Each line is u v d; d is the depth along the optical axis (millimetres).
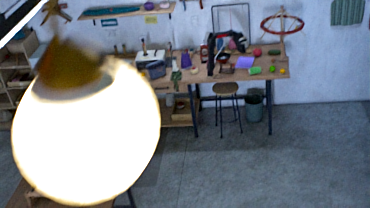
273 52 4561
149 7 4512
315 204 3896
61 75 511
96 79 535
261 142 4714
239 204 4016
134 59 4925
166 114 5065
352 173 4151
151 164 4655
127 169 552
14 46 5194
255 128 4933
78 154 513
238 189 4177
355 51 4740
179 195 4215
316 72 4949
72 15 4871
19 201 3391
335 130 4715
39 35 5075
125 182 572
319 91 5095
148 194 4284
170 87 4566
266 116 5095
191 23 4764
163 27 4831
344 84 5001
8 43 4797
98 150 517
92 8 4792
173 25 4803
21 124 539
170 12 4445
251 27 4711
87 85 526
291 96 5180
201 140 4883
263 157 4509
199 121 5192
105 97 529
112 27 4902
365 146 4440
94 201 3280
